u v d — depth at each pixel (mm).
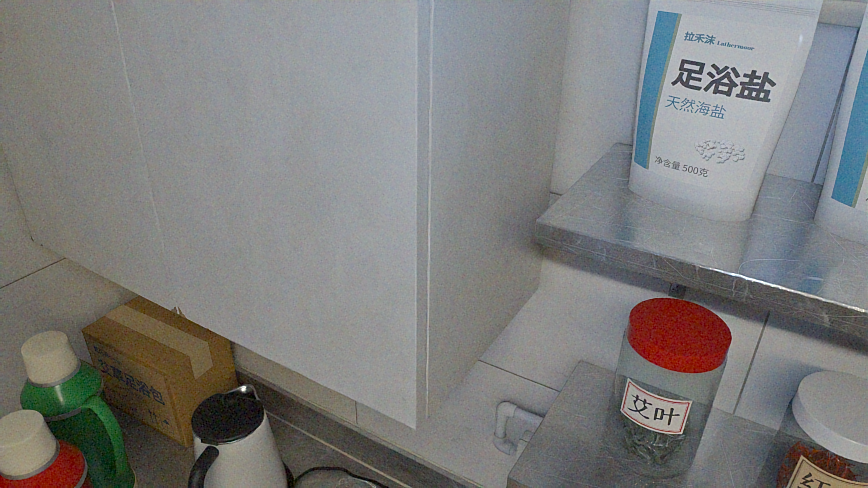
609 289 762
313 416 1217
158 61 570
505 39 530
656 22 505
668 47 501
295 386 1238
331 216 530
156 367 1129
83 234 803
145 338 1203
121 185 698
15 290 1108
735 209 504
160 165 638
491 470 1023
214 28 513
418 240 493
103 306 1283
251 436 980
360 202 505
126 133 649
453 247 551
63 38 641
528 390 904
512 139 603
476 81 504
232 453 968
